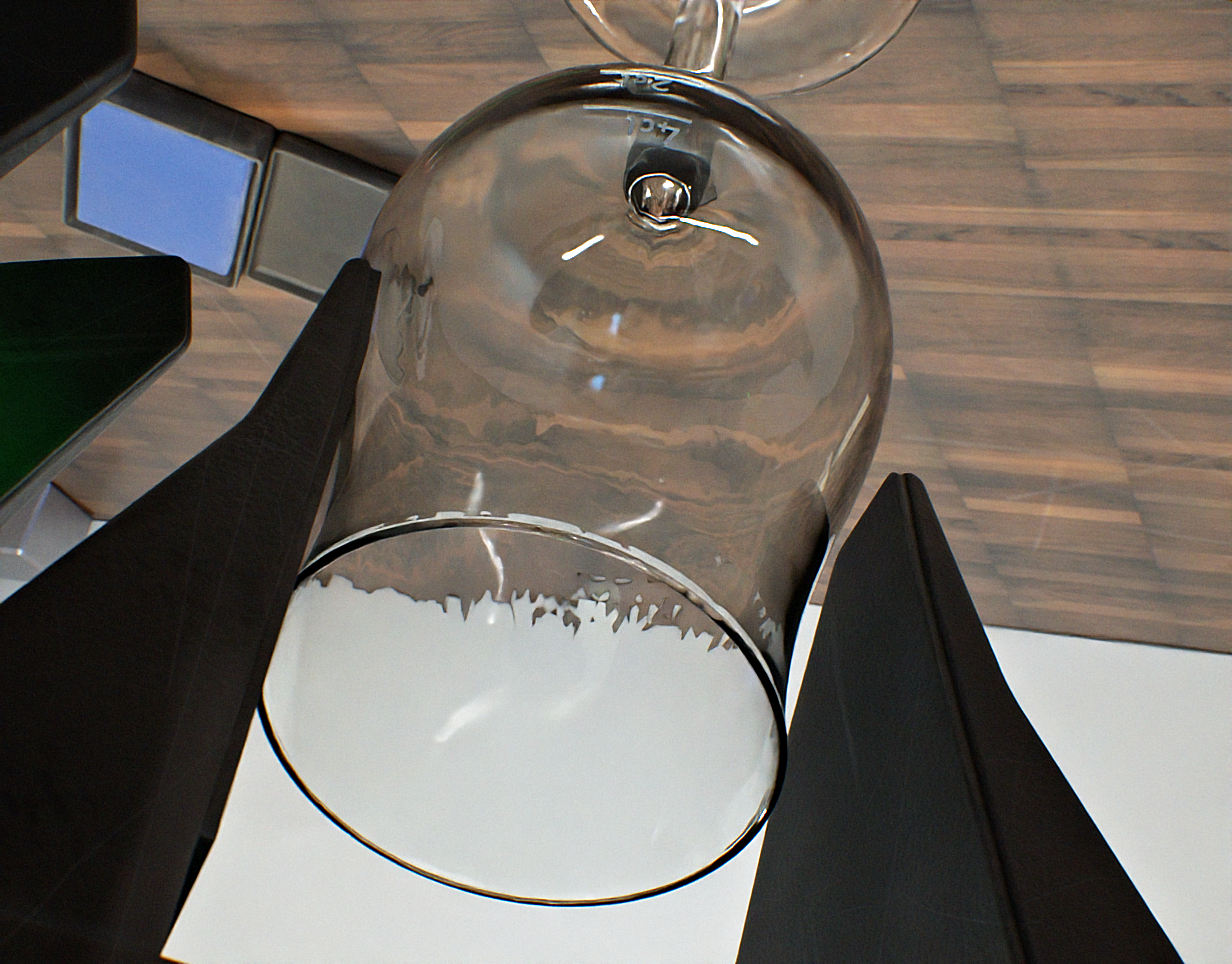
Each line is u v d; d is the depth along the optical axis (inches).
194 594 5.37
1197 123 18.58
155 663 5.11
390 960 31.10
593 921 30.20
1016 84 18.82
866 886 6.62
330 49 21.54
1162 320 21.62
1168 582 27.17
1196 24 17.42
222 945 32.30
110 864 4.58
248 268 25.99
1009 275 21.69
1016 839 6.07
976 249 21.43
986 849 6.01
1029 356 23.04
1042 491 25.88
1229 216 19.68
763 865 7.41
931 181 20.57
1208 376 22.35
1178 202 19.72
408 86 21.74
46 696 4.88
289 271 26.16
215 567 5.48
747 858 29.79
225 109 23.13
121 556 5.36
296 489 5.88
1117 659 29.18
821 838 7.04
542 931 30.42
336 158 23.26
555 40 20.26
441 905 31.23
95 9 7.70
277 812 33.10
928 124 19.74
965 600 6.97
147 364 9.68
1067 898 5.96
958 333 23.04
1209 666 28.64
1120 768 28.41
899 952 6.29
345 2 20.70
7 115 7.44
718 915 29.53
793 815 7.30
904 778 6.61
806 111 20.12
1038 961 5.69
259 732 33.97
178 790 4.83
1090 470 25.02
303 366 6.36
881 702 6.93
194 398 31.08
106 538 5.39
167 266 9.89
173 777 4.85
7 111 7.44
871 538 7.47
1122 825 28.03
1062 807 6.29
